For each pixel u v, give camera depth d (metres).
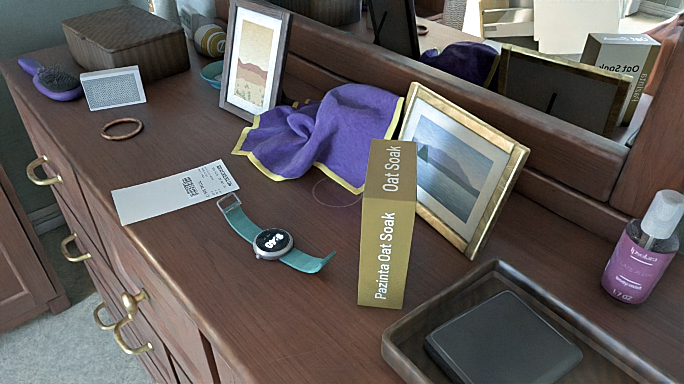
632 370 0.422
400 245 0.432
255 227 0.573
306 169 0.650
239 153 0.703
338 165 0.664
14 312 1.373
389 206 0.407
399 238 0.427
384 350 0.429
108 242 0.766
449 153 0.556
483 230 0.519
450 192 0.559
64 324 1.472
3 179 1.205
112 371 1.350
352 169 0.653
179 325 0.596
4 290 1.323
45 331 1.450
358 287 0.474
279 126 0.729
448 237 0.560
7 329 1.405
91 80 0.774
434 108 0.570
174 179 0.654
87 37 0.851
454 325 0.443
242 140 0.727
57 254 1.709
